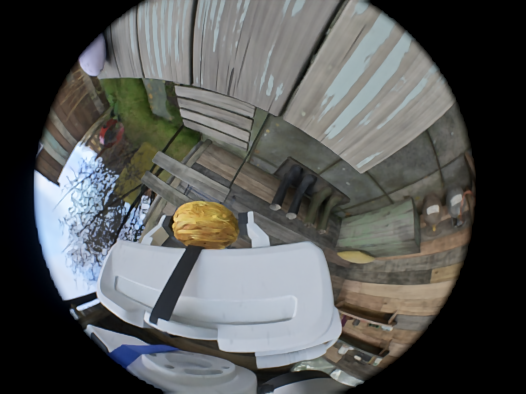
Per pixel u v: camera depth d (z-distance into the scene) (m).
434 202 0.393
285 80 0.074
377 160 0.087
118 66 0.070
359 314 0.694
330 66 0.051
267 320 0.053
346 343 0.460
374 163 0.091
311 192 1.402
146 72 0.090
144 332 0.498
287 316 0.054
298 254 0.085
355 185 0.990
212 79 0.092
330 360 0.440
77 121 0.592
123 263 0.069
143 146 2.095
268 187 1.385
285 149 1.067
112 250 0.074
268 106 0.101
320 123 0.093
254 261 0.083
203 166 1.277
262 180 1.387
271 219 1.279
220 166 1.319
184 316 0.051
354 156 0.100
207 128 0.534
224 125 0.481
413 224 0.522
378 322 0.395
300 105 0.088
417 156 0.419
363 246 0.941
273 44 0.052
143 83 0.843
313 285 0.065
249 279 0.073
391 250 0.724
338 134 0.092
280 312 0.056
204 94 0.374
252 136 1.099
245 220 0.125
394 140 0.063
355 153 0.097
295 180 1.358
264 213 1.280
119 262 0.068
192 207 0.113
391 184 0.734
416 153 0.414
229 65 0.076
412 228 0.519
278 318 0.053
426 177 0.433
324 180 1.128
